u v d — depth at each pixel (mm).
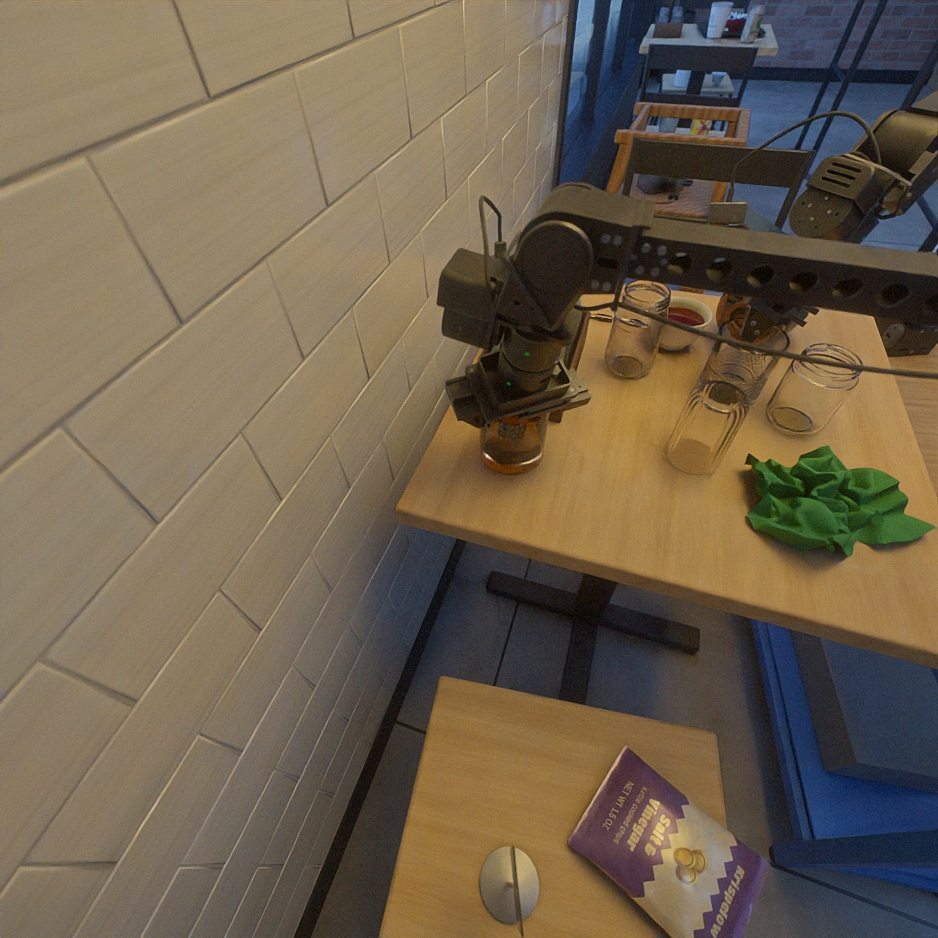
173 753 417
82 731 325
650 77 4879
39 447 259
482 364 511
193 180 310
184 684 411
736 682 1131
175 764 423
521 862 573
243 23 318
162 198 293
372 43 454
